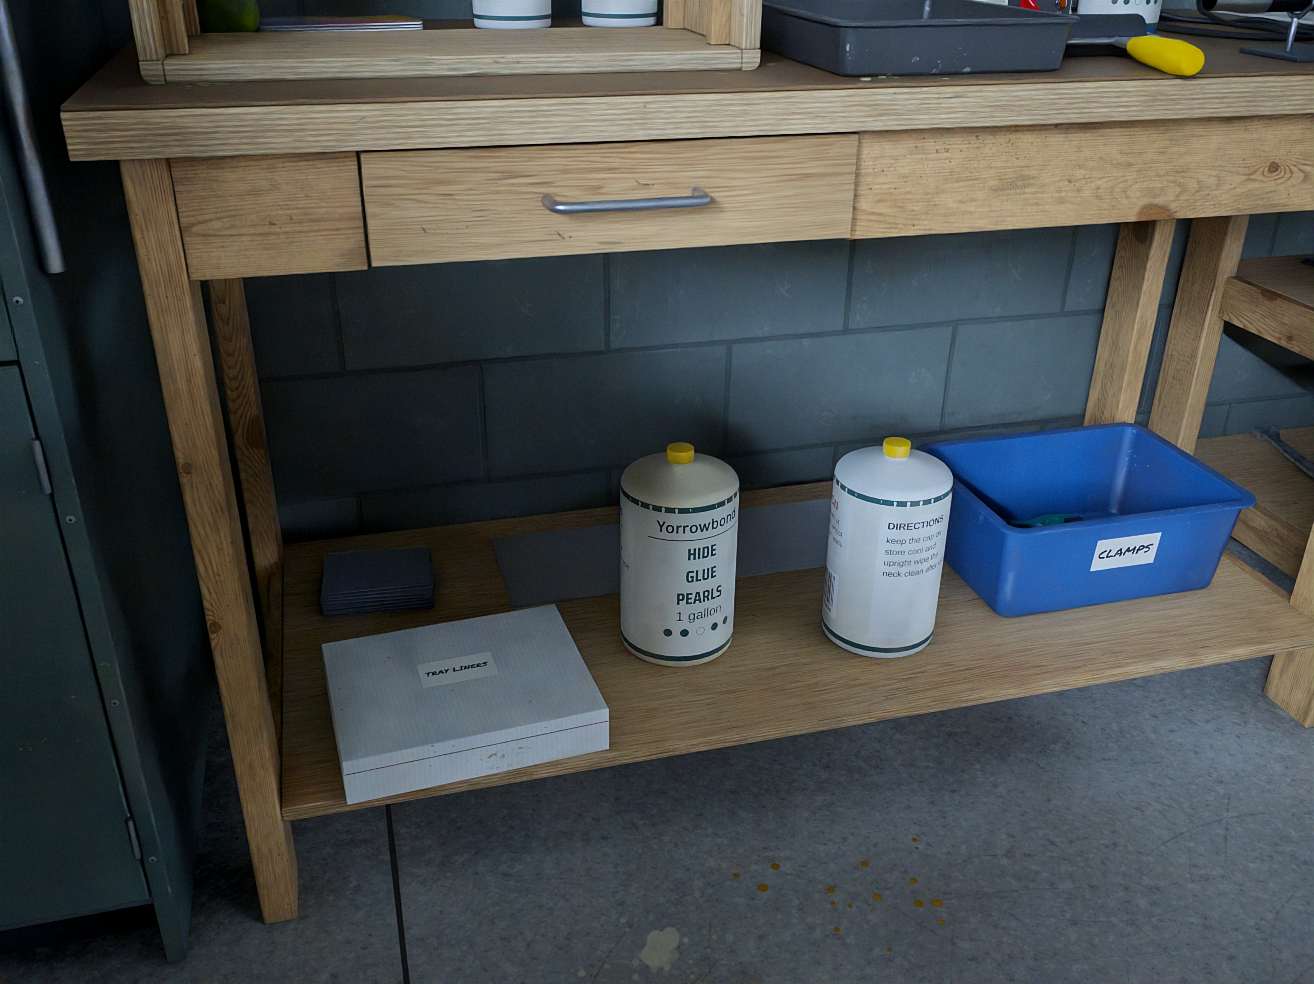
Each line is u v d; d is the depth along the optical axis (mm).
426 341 1796
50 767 1162
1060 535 1595
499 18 1444
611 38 1224
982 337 2056
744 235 1127
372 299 1746
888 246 1931
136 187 982
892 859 1461
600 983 1289
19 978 1288
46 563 1071
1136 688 1784
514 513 1965
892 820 1522
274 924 1358
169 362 1051
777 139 1094
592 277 1821
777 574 1756
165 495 1527
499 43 1172
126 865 1236
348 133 979
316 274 1709
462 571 1754
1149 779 1599
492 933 1350
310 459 1830
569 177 1059
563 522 1895
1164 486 1823
